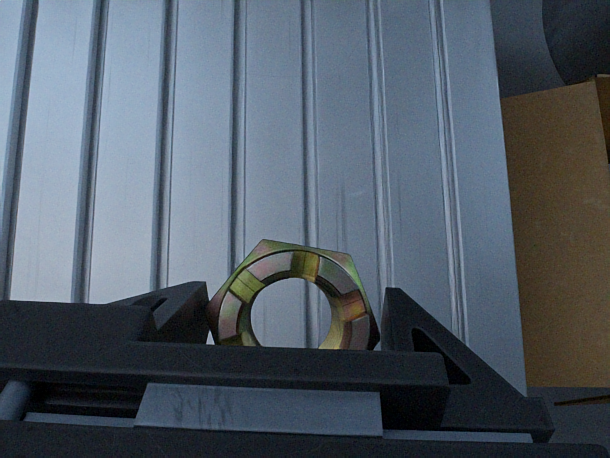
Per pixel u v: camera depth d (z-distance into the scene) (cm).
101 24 33.4
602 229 59.5
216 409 8.0
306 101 33.8
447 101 33.7
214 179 31.0
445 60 34.1
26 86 32.2
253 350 8.7
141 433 7.3
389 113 32.9
